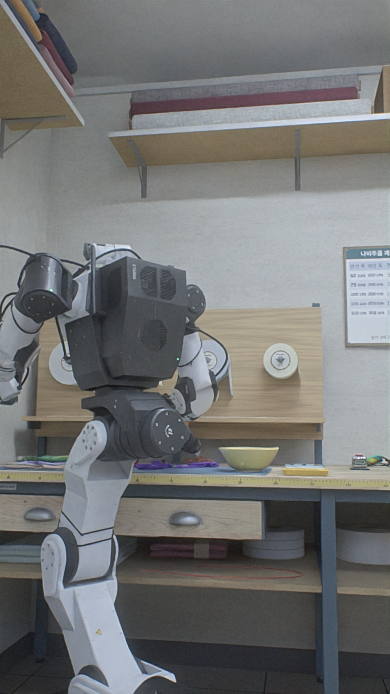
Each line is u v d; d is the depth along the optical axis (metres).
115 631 1.628
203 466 2.184
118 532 1.875
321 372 2.463
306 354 2.481
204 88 2.648
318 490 1.806
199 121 2.534
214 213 2.766
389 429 2.528
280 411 2.467
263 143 2.611
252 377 2.502
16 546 2.037
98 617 1.628
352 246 2.638
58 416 2.459
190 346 1.845
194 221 2.775
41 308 1.530
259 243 2.716
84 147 2.907
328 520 1.783
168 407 1.601
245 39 2.554
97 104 2.926
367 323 2.584
